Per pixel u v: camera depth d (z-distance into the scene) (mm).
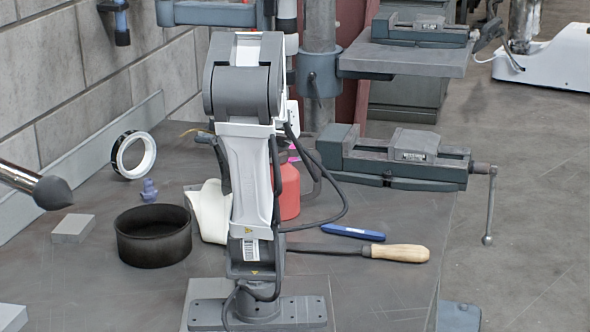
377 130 4311
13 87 1511
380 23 2154
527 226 3266
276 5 1422
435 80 4278
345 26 3091
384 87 4374
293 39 1444
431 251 1354
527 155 3961
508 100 4746
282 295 1205
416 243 1380
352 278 1277
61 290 1255
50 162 1656
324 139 1622
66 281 1280
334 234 1414
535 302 2750
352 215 1482
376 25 2160
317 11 2161
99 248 1379
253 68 949
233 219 1072
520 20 4904
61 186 560
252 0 2772
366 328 1150
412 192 1571
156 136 1874
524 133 4240
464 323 2547
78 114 1744
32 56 1560
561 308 2714
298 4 3110
